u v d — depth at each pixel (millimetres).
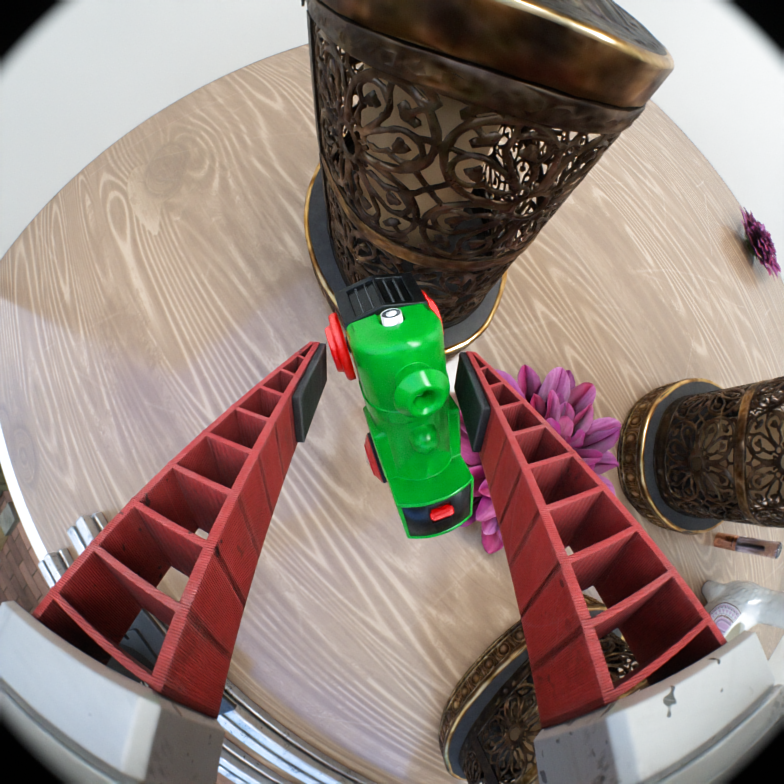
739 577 255
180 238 247
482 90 52
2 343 209
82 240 237
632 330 277
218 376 235
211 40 219
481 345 258
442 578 229
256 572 217
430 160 79
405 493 104
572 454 58
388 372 79
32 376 212
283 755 161
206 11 171
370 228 128
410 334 77
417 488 105
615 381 266
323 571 222
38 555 188
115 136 250
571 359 264
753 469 126
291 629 212
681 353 282
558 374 222
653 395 249
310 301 250
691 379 241
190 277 243
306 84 289
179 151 261
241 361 238
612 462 223
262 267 250
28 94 93
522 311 266
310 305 249
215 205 255
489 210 227
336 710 202
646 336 278
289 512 227
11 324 214
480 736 178
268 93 283
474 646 222
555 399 207
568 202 292
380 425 95
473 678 203
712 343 292
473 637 224
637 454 229
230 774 147
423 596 226
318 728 196
